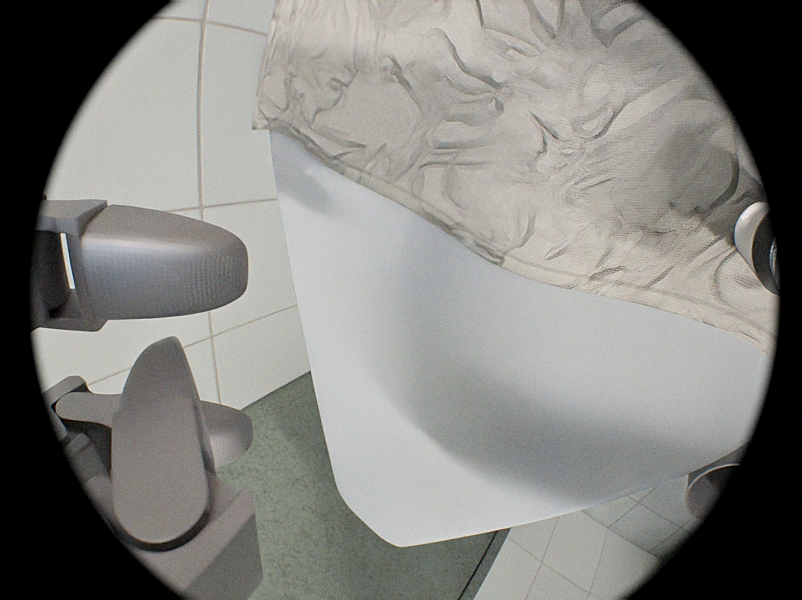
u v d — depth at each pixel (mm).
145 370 64
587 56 122
